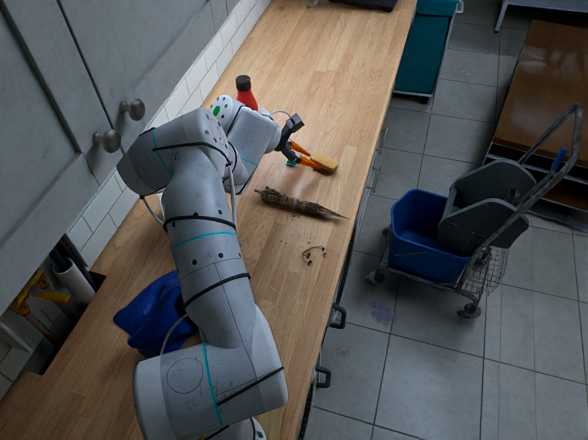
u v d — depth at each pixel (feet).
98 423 3.326
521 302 7.170
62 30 1.878
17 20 1.669
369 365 6.615
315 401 6.323
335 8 6.967
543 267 7.553
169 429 2.013
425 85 9.860
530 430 6.025
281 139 4.402
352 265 7.680
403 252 6.557
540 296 7.226
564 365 6.541
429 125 9.823
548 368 6.520
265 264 4.132
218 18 3.192
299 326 3.748
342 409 6.248
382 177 8.914
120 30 2.263
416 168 9.040
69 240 3.562
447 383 6.427
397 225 7.181
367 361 6.652
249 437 2.696
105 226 4.234
